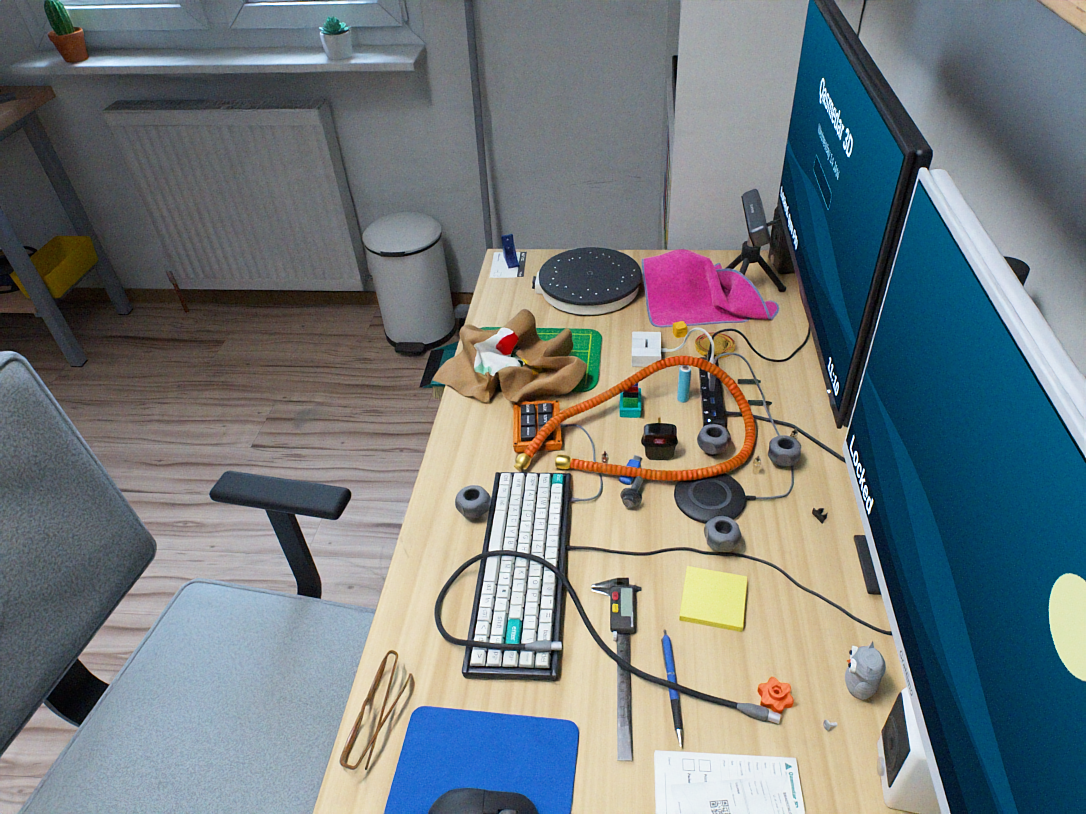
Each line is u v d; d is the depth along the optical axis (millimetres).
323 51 2241
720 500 1081
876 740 831
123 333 2795
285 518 1284
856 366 815
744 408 1197
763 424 1209
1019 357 464
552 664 897
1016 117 795
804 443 1173
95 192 2670
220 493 1250
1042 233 737
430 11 2189
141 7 2236
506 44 2228
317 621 1295
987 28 867
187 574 1964
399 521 2063
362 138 2453
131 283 2911
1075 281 681
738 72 1429
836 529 1047
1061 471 416
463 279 2765
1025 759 448
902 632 649
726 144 1519
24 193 2698
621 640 931
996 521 487
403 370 2557
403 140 2445
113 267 2870
